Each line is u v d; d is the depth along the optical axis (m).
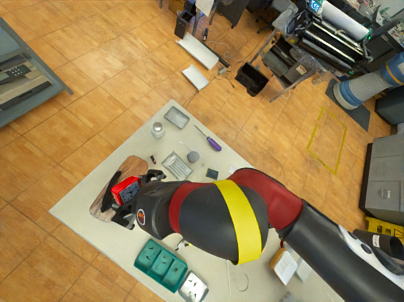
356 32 1.360
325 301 0.687
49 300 0.958
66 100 1.330
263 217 0.151
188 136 0.721
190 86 1.780
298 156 1.976
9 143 1.125
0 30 0.862
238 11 2.116
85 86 1.414
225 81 1.974
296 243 0.226
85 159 1.242
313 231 0.213
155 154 0.650
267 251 0.673
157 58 1.755
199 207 0.166
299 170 1.910
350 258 0.190
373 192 1.955
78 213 0.514
